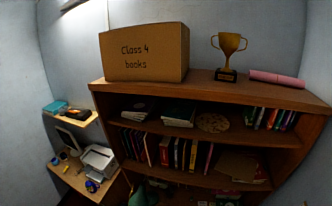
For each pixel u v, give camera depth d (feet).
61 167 3.537
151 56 1.318
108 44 1.340
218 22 1.720
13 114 2.279
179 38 1.172
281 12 1.321
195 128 1.750
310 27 1.161
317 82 1.193
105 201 3.029
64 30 2.396
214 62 2.046
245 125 1.760
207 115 2.020
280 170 1.671
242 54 1.855
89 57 2.604
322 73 1.076
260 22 1.524
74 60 2.765
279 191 1.652
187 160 2.516
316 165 1.007
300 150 1.296
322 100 1.017
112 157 3.633
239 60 1.915
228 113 2.076
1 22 1.187
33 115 3.088
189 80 1.491
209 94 1.184
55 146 4.057
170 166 2.388
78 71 2.899
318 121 1.031
